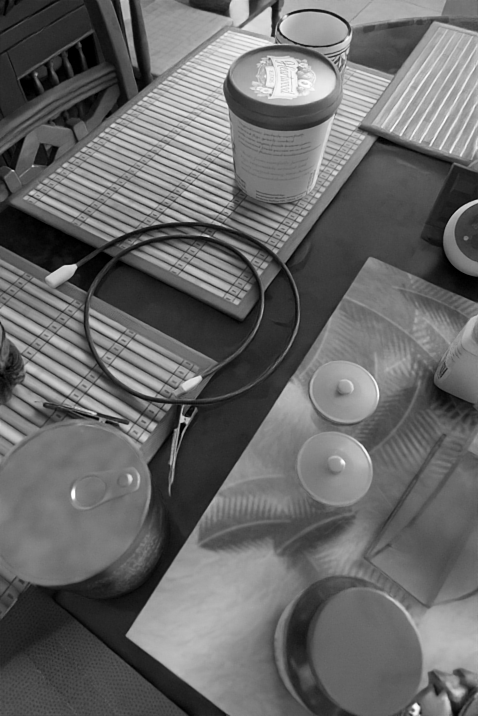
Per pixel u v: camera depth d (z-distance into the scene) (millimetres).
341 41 524
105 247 491
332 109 446
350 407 332
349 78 652
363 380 343
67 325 447
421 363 425
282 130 443
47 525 255
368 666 211
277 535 352
